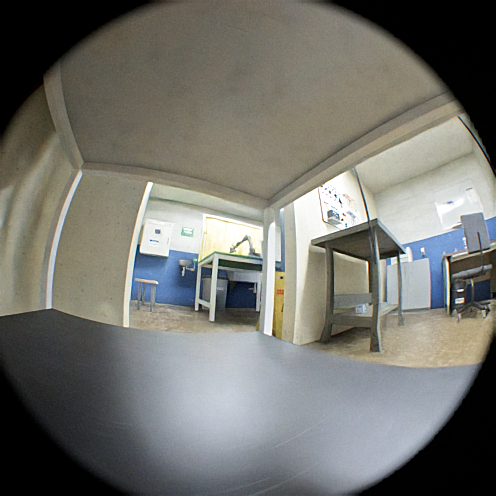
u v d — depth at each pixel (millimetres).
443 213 1201
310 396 181
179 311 2528
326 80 195
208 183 662
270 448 84
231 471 52
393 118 207
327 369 269
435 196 1321
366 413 99
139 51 107
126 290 733
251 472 51
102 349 242
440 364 212
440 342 376
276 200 722
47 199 382
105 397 109
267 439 99
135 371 211
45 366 78
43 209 368
